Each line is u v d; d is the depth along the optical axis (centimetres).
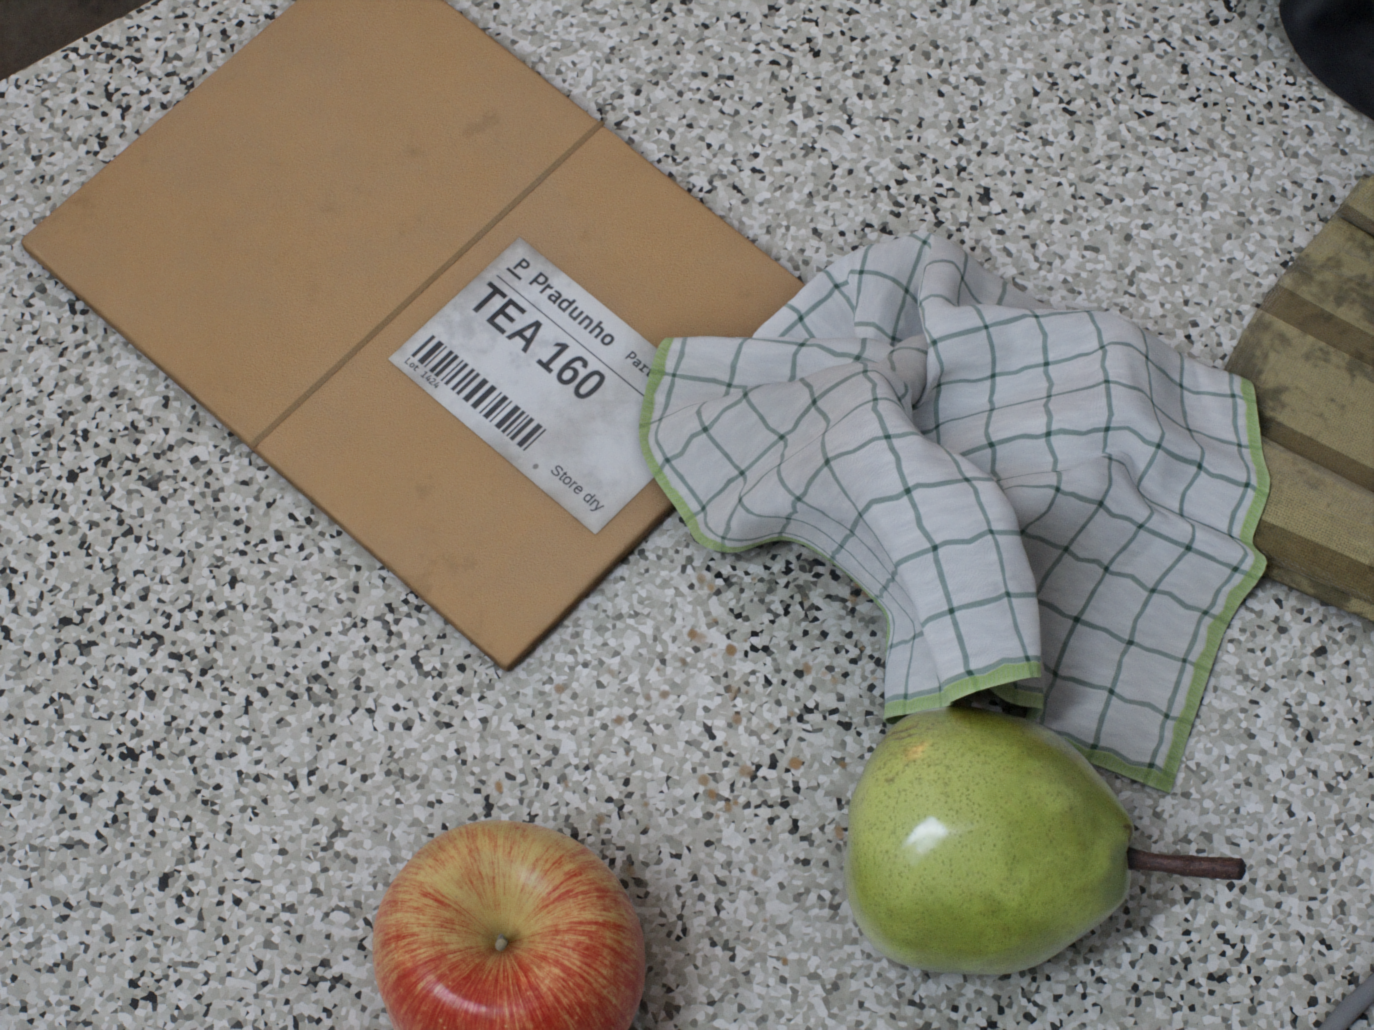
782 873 84.0
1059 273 92.4
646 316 90.9
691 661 86.8
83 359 91.2
